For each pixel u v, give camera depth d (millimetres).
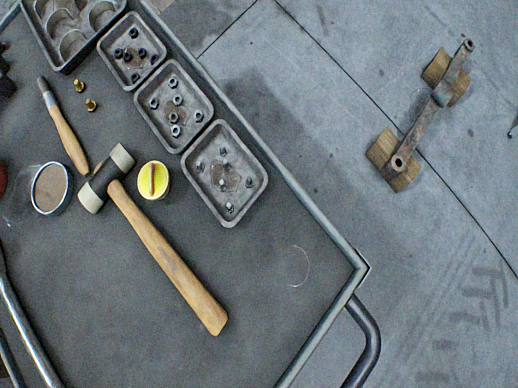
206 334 413
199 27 1555
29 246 439
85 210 456
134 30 536
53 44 538
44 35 543
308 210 463
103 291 425
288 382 383
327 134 1401
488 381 1107
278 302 426
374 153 1300
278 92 1457
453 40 1579
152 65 524
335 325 1180
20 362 391
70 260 435
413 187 1339
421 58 1534
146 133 493
